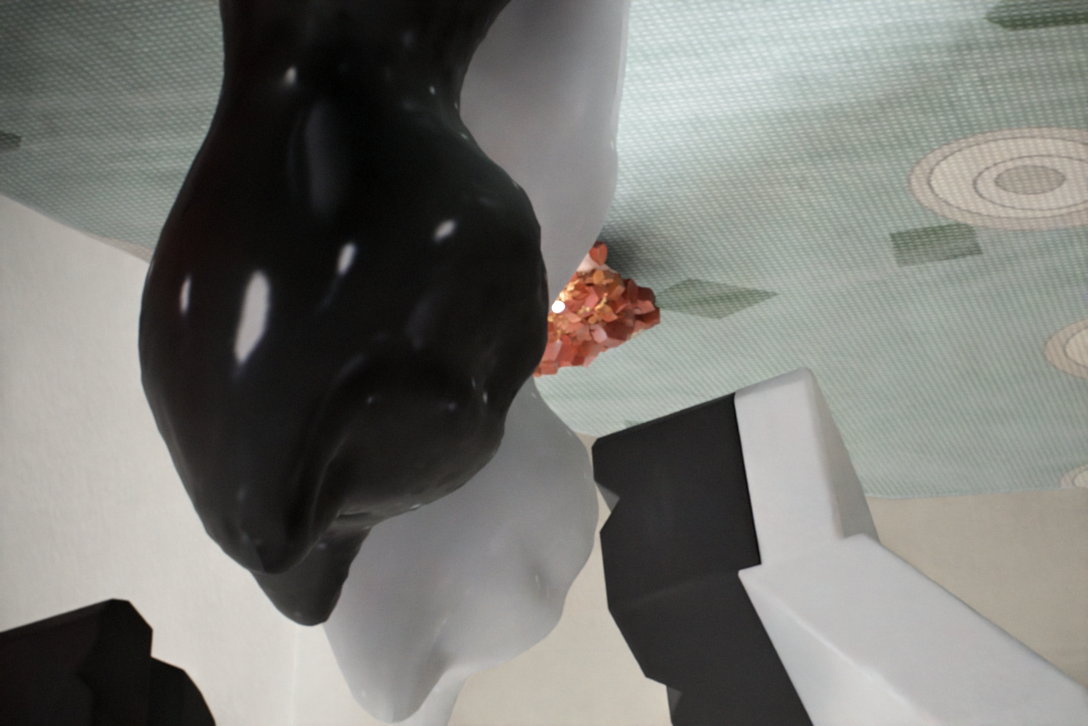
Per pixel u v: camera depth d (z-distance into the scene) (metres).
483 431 0.179
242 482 0.161
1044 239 0.398
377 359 0.167
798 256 0.409
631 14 0.322
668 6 0.320
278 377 0.164
